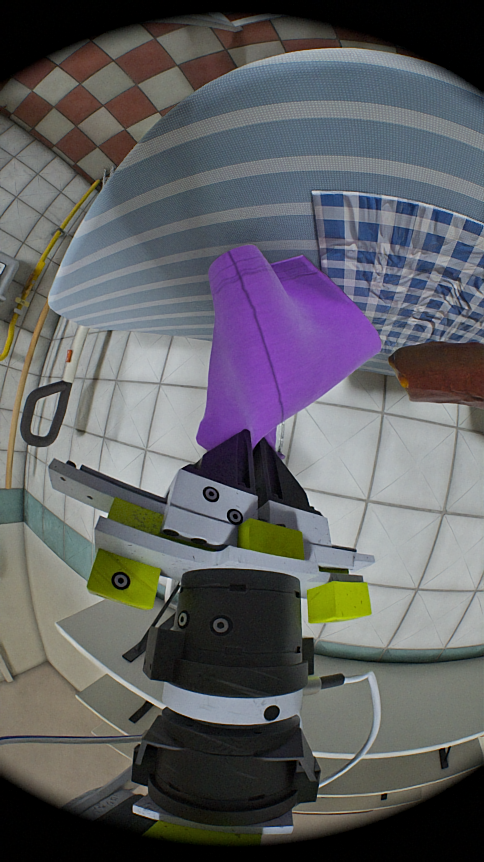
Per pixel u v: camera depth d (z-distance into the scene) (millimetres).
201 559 86
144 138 57
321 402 411
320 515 136
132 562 93
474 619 231
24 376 574
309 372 148
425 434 339
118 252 151
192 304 232
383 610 318
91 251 147
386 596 322
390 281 128
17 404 568
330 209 88
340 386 401
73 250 145
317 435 406
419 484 334
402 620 300
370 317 180
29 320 649
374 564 342
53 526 640
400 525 337
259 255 121
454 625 249
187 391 504
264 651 62
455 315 128
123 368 581
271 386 144
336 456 391
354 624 332
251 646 63
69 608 596
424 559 309
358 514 366
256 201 96
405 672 240
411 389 186
